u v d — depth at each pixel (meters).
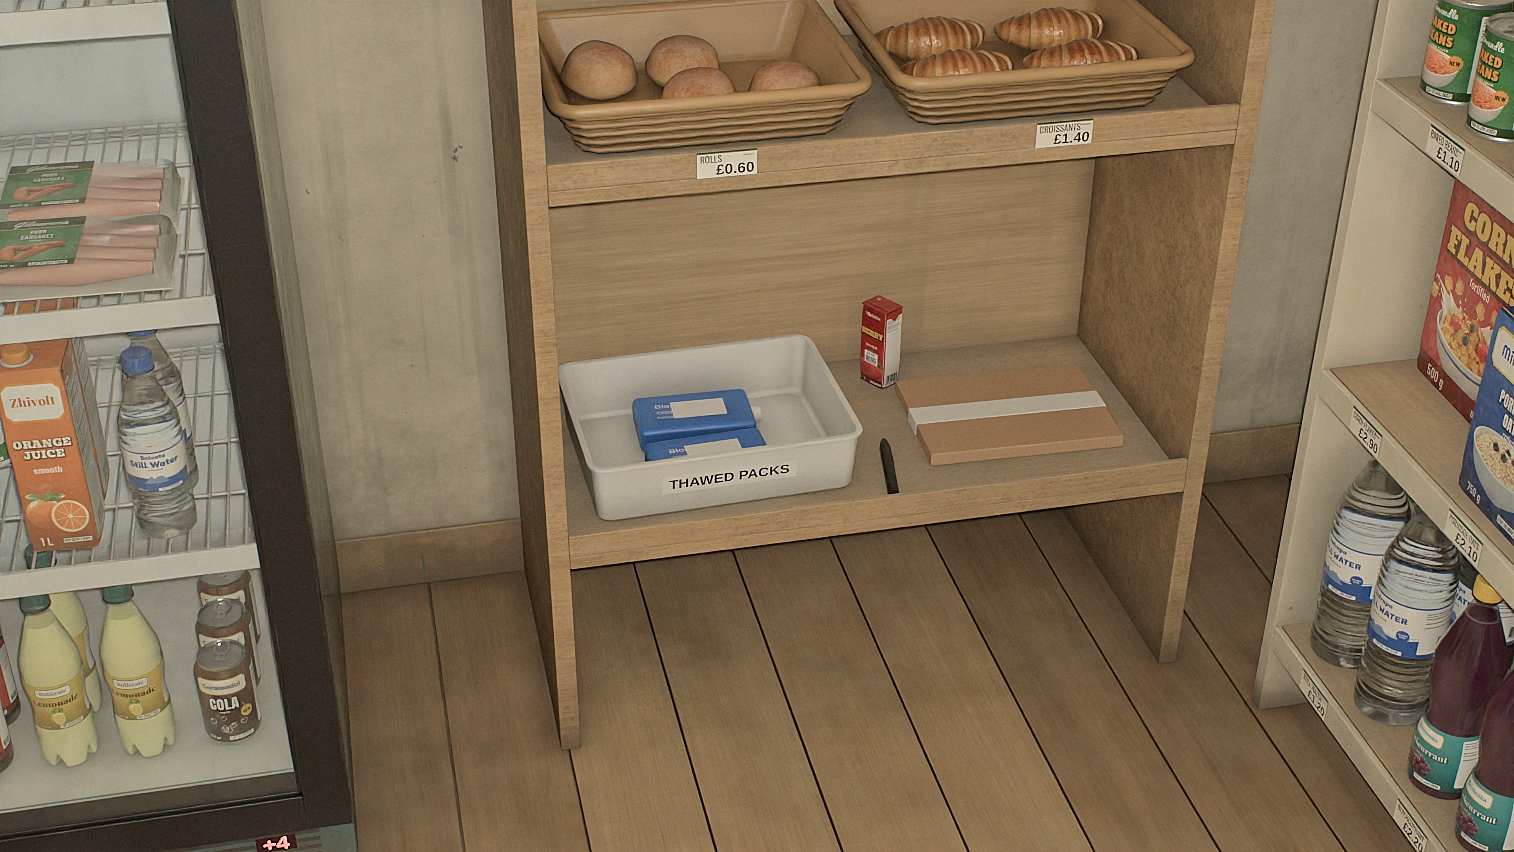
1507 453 1.943
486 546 2.752
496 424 2.658
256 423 1.893
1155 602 2.598
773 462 2.376
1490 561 1.951
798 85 2.174
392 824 2.347
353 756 2.451
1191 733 2.493
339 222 2.451
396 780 2.413
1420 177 2.143
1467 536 1.987
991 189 2.616
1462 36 1.962
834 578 2.775
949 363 2.701
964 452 2.476
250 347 1.849
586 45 2.246
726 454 2.345
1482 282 2.094
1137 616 2.668
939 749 2.465
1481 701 2.106
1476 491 2.009
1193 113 2.174
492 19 2.203
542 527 2.342
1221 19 2.204
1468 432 2.137
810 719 2.514
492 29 2.220
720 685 2.572
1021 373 2.643
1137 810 2.371
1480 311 2.103
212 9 1.672
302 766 2.128
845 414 2.438
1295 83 2.653
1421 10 2.032
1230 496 2.957
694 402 2.532
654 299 2.591
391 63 2.357
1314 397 2.281
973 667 2.605
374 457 2.643
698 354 2.567
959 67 2.216
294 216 2.434
